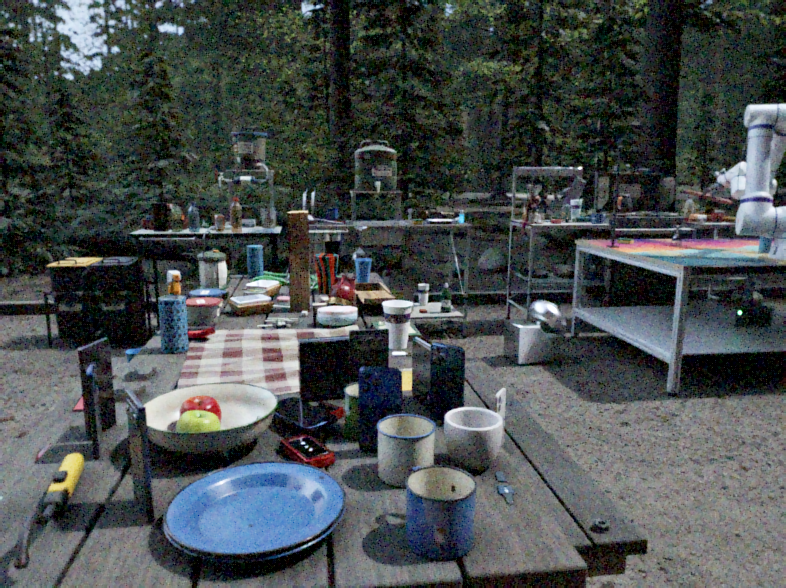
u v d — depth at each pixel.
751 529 2.120
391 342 1.606
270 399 1.082
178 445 0.930
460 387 1.110
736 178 3.944
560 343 4.435
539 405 3.250
